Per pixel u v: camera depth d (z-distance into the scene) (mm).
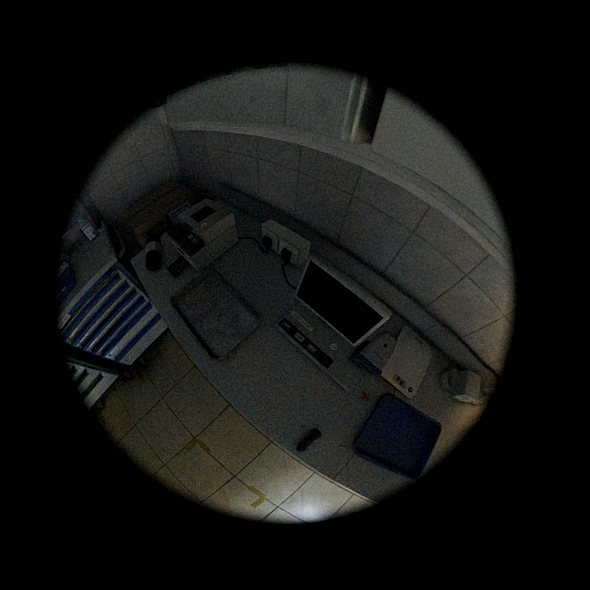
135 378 1162
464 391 391
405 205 377
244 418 1128
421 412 399
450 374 480
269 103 116
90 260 604
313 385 488
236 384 478
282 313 600
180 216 601
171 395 1146
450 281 400
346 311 405
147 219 754
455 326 461
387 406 449
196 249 577
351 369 494
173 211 865
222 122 223
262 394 469
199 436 1013
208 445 985
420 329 571
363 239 550
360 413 444
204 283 641
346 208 515
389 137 86
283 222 730
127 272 746
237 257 710
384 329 584
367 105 93
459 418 395
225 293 625
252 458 968
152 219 777
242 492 806
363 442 394
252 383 483
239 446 1009
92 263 595
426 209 342
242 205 839
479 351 415
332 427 424
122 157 635
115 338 820
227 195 862
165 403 1105
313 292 451
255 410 444
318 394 475
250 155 596
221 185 834
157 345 1340
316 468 359
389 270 553
